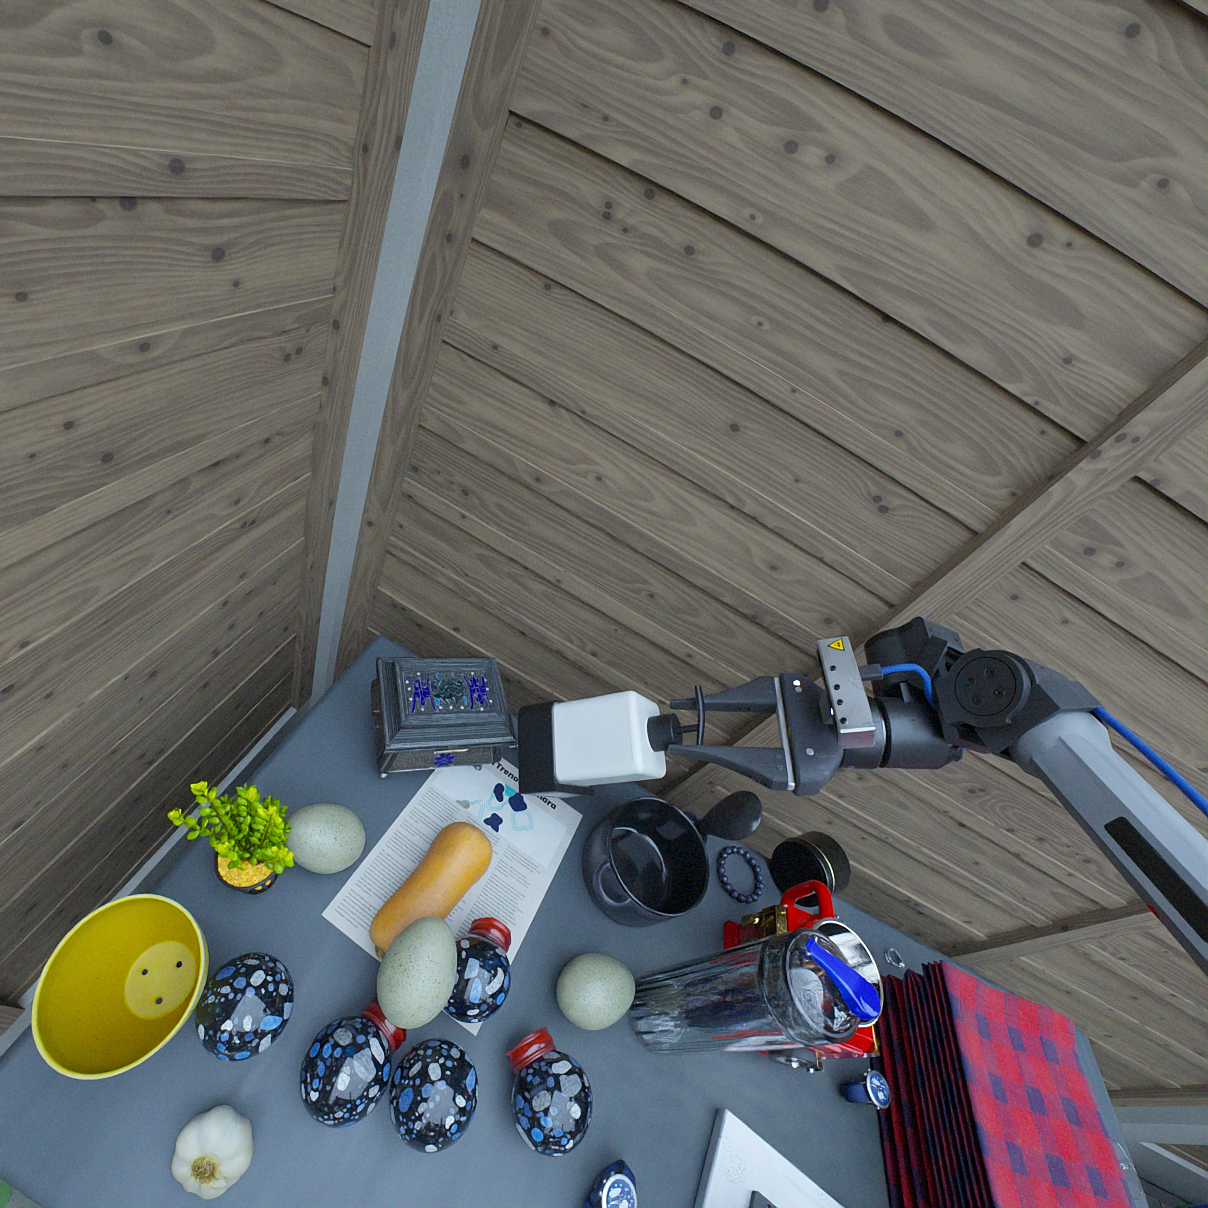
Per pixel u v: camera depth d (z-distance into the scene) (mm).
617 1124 388
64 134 215
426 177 414
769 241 383
